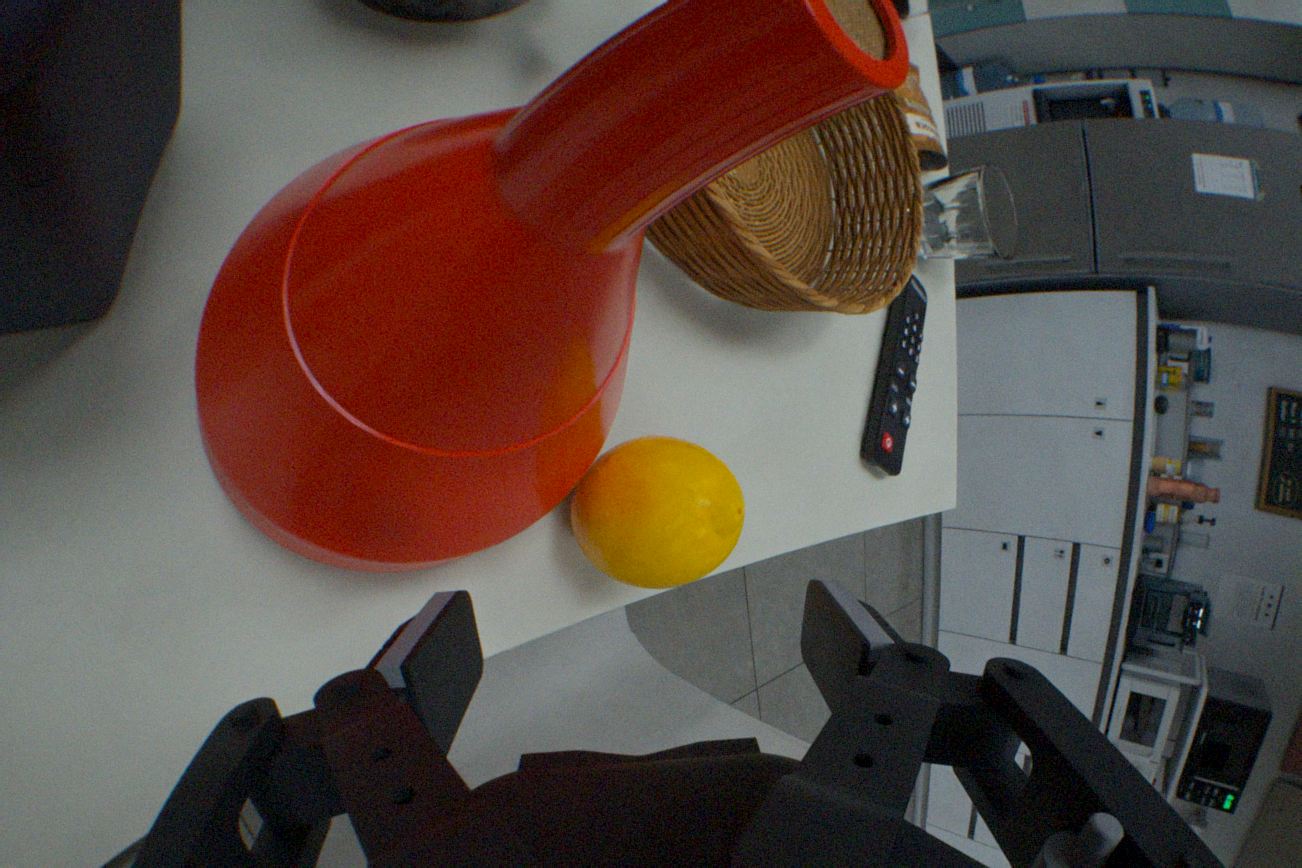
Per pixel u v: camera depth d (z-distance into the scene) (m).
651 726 0.489
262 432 0.065
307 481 0.079
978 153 1.149
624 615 0.575
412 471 0.090
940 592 2.140
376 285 0.052
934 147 0.282
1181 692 2.197
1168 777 2.052
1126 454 1.479
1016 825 0.082
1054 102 1.100
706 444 0.252
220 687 0.103
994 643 2.088
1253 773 2.092
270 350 0.053
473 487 0.107
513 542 0.185
